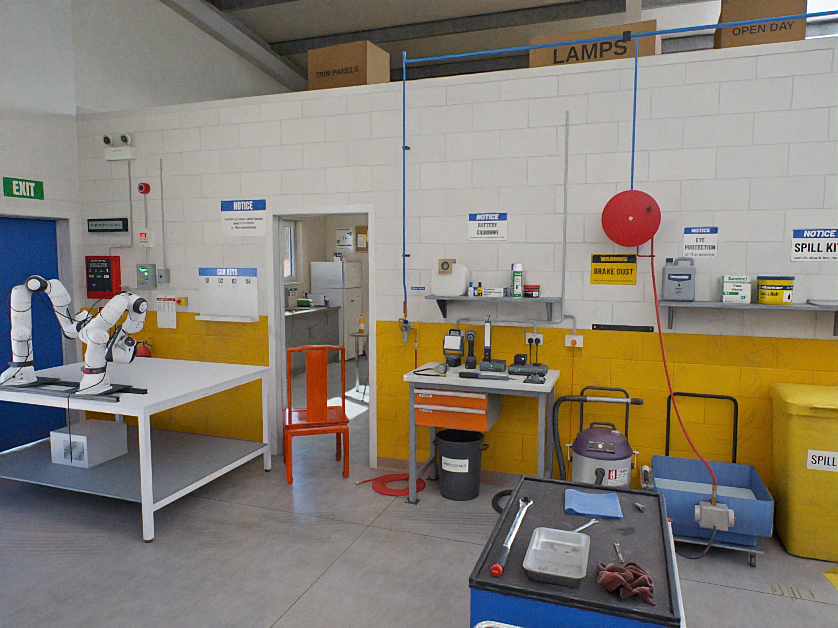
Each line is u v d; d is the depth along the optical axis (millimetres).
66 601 2936
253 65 8035
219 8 7144
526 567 1451
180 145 5149
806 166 3612
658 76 3843
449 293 4251
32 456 4350
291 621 2780
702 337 3888
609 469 3733
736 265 3785
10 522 3798
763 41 3972
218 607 2889
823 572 3221
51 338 5526
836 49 3511
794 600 2959
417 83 4382
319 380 4428
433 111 4365
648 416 4043
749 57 3663
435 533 3661
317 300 9200
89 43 5624
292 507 4033
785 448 3390
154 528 3719
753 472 3685
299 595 2992
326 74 5130
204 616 2817
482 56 8494
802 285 3673
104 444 4232
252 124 4889
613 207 3817
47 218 5416
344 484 4438
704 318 3874
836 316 3624
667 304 3701
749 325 3790
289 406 4403
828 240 3605
